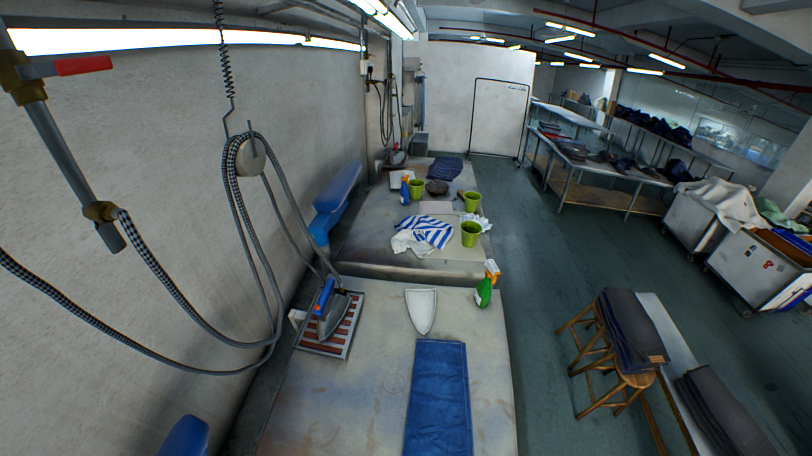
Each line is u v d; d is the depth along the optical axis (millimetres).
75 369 267
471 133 4447
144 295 474
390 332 911
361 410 664
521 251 2564
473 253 1274
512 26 6544
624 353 959
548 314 1889
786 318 1269
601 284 2108
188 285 643
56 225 256
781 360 975
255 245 454
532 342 1690
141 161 446
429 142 4976
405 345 866
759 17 947
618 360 992
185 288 630
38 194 220
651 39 3239
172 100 502
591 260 2406
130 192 426
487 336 885
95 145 318
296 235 1409
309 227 1140
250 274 994
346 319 896
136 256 454
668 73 4128
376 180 1955
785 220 1629
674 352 999
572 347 1605
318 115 1498
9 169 172
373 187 1858
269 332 1134
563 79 11254
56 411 213
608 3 2686
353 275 1272
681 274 2090
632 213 3281
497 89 4140
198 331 672
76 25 197
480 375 758
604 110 7042
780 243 1337
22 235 198
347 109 1997
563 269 2318
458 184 1912
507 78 3981
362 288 1088
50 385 215
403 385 739
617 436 995
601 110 7096
